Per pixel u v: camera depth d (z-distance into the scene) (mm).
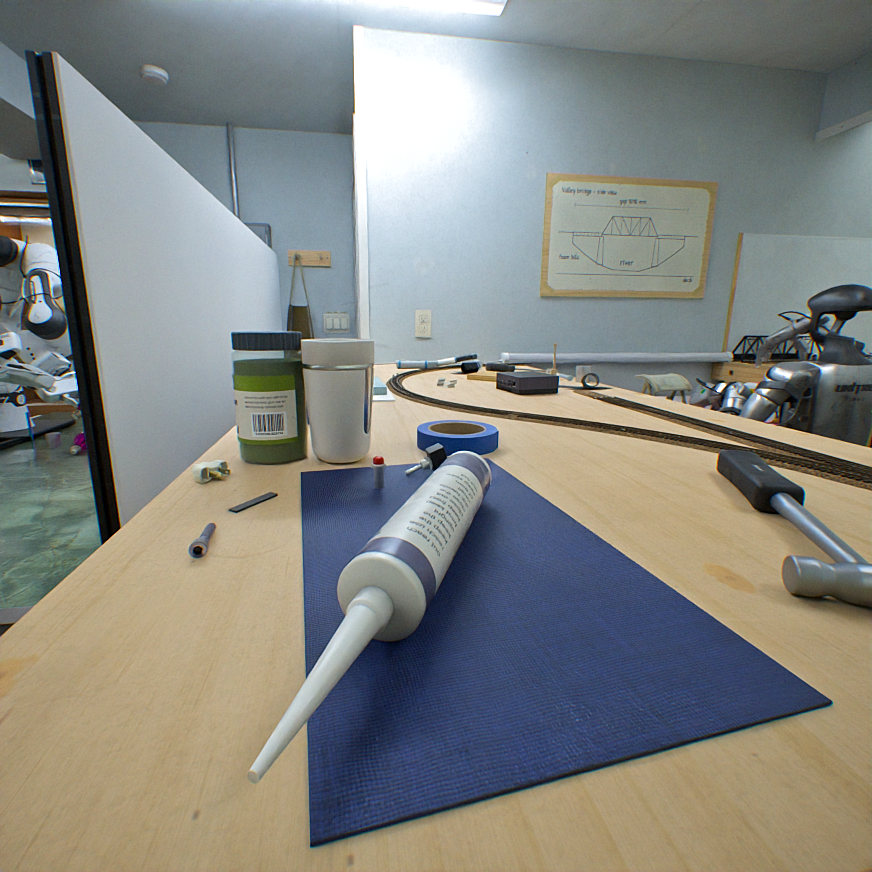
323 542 354
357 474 514
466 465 390
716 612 273
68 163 578
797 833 155
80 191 593
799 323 1429
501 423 790
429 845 151
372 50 1714
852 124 1884
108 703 206
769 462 562
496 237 1927
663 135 1940
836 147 2065
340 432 537
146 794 167
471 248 1921
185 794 167
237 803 164
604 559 330
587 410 913
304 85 2111
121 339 689
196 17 1643
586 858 147
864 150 2088
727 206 2048
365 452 566
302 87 2129
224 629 256
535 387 1106
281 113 2393
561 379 1428
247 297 1524
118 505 676
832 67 1943
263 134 2589
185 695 211
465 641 244
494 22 1664
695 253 2066
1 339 1148
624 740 186
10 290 1622
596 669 225
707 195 2017
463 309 1970
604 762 177
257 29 1709
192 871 143
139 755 182
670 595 286
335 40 1774
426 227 1877
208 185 2602
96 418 648
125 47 1823
